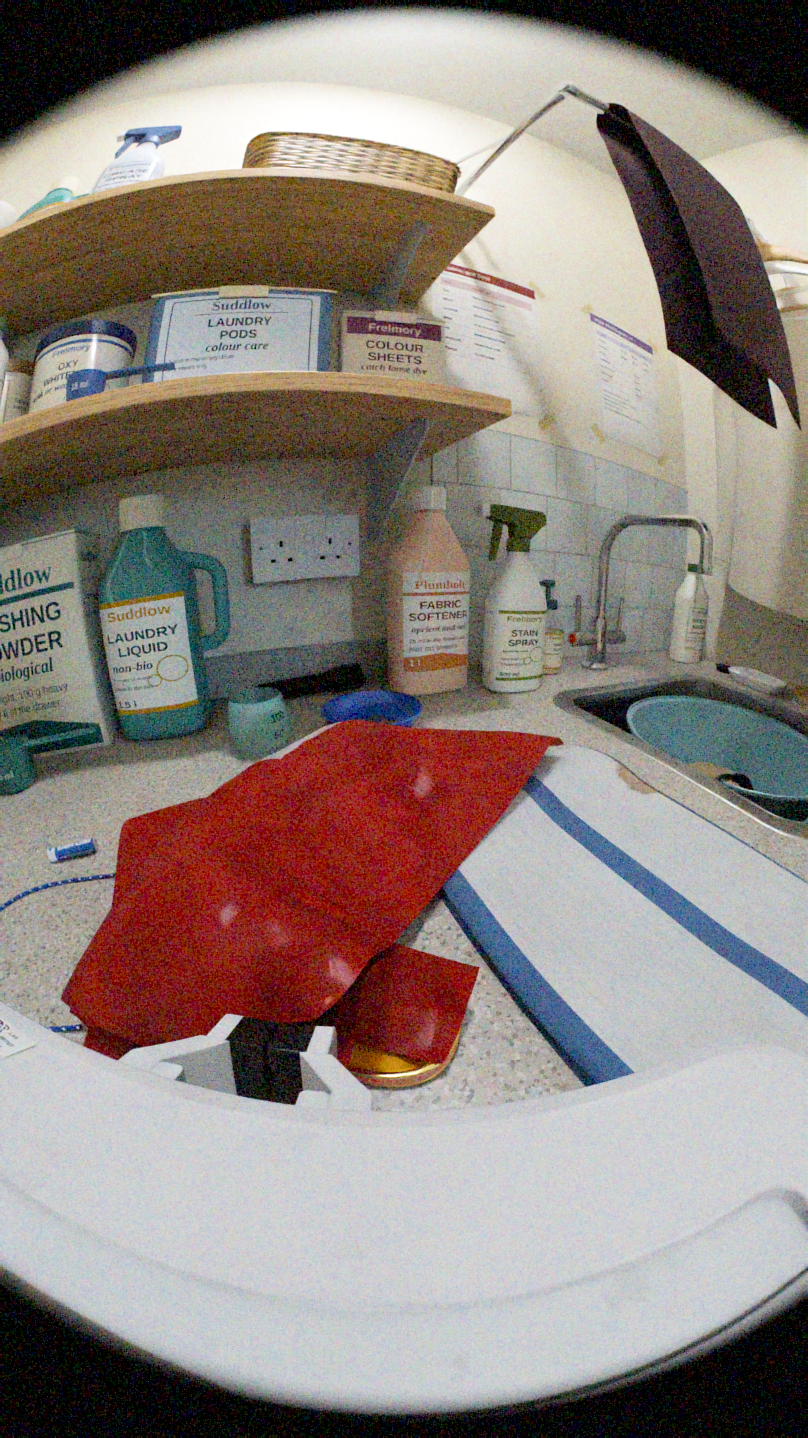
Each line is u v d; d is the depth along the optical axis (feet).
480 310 1.535
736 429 1.575
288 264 1.008
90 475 1.148
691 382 2.019
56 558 1.009
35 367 0.630
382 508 1.679
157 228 0.531
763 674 2.059
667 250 0.585
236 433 1.129
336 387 0.884
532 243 1.385
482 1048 0.435
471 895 0.694
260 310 0.819
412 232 0.854
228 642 1.778
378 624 2.017
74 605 1.096
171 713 1.342
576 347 1.786
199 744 1.338
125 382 0.896
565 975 0.515
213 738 1.386
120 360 0.811
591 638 2.164
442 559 1.610
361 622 1.983
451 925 0.659
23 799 0.911
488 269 1.427
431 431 1.288
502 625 1.720
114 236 0.466
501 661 1.777
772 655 2.103
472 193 1.112
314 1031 0.265
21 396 0.738
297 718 1.566
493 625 1.743
